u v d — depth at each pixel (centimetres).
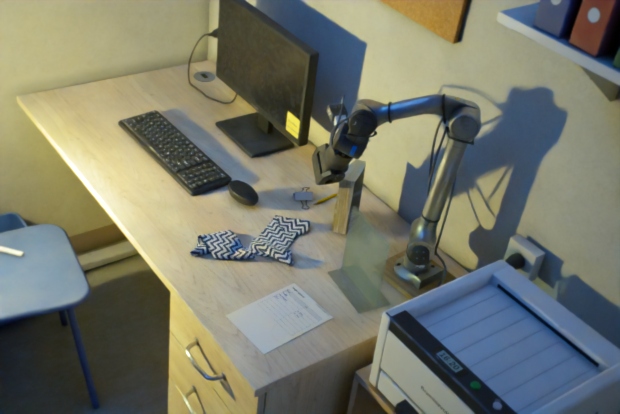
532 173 188.4
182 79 283.3
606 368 165.1
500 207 199.5
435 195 193.5
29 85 266.1
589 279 183.6
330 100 244.9
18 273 237.3
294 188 237.2
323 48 240.8
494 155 196.4
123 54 279.7
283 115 239.4
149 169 237.1
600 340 170.0
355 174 214.4
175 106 267.9
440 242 221.3
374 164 235.7
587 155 174.9
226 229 218.2
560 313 175.3
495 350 168.6
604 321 183.6
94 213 309.6
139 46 281.6
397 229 226.5
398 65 215.7
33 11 253.7
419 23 202.7
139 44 281.2
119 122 253.7
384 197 236.1
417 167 220.5
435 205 194.9
